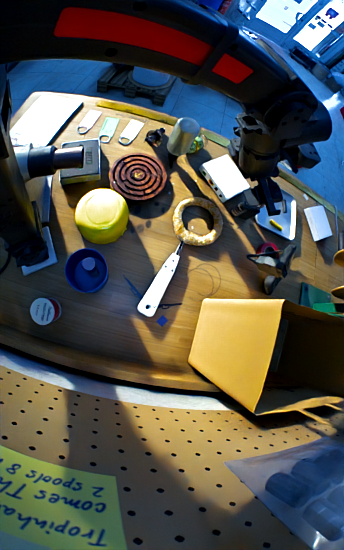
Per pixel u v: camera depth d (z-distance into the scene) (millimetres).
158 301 439
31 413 155
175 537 63
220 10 1446
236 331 324
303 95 112
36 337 375
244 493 110
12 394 170
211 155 522
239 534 64
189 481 125
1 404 142
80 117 432
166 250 470
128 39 56
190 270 481
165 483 119
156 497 100
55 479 88
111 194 388
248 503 97
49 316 343
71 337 403
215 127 1582
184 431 215
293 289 561
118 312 434
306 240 593
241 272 516
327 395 318
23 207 183
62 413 181
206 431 223
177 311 467
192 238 472
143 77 1197
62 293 405
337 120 2417
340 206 2003
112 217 385
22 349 313
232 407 363
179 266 475
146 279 454
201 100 1579
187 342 468
